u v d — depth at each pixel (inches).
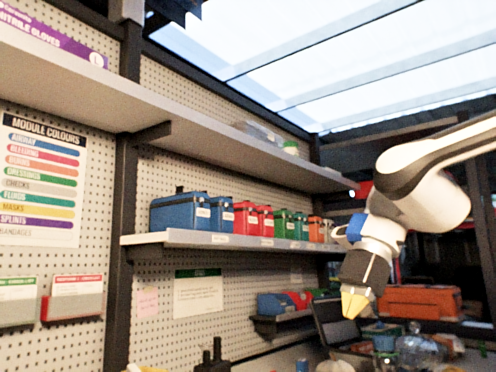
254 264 61.30
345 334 55.08
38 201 35.48
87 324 37.68
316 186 73.57
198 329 49.41
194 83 55.82
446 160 23.60
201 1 57.61
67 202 37.65
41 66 29.07
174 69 51.99
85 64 30.36
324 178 66.99
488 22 144.32
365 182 86.91
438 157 23.57
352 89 180.49
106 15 124.95
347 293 27.55
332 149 84.69
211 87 57.58
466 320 221.68
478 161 85.85
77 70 29.72
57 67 29.22
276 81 182.57
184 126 41.33
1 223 32.81
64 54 29.05
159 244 37.33
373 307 92.99
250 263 60.47
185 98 53.76
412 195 24.95
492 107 219.72
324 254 78.64
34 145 35.93
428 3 132.13
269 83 187.01
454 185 25.81
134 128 41.76
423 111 222.55
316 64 168.43
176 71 52.51
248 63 161.36
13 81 31.31
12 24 27.90
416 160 24.18
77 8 40.99
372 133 261.11
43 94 33.60
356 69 173.63
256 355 62.22
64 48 31.04
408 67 163.92
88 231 39.08
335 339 52.98
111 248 40.64
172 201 42.18
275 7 131.53
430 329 67.71
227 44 152.11
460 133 23.48
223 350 52.61
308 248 57.75
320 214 80.10
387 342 38.62
